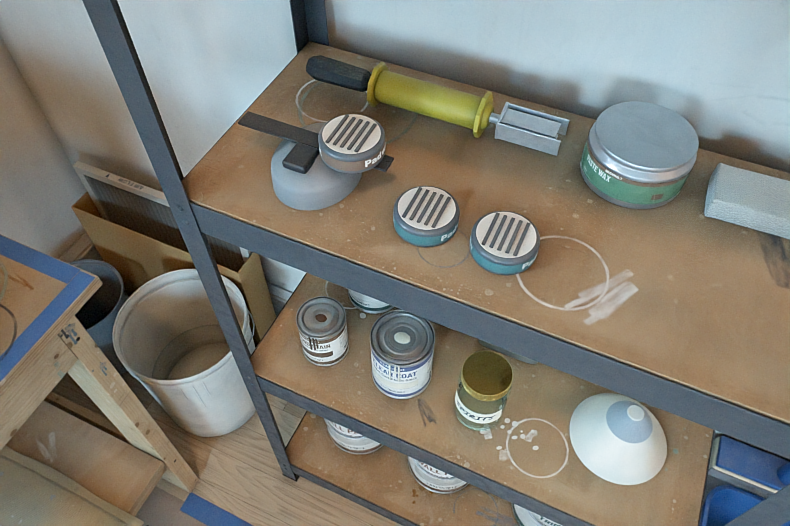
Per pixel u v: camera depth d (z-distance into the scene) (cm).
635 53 79.4
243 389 155.9
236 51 110.2
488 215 71.1
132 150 150.6
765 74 74.5
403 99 82.2
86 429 143.0
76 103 145.8
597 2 76.7
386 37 94.1
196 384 138.8
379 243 72.3
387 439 108.4
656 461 101.3
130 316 150.0
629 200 73.8
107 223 159.5
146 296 153.1
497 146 81.8
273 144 82.4
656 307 66.7
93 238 170.9
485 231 69.7
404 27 91.4
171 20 111.4
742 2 69.8
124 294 164.6
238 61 111.8
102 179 155.4
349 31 96.3
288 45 103.8
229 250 155.0
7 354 83.8
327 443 153.4
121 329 147.4
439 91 80.8
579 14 78.8
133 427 124.7
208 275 89.5
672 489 100.7
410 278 69.3
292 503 155.6
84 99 143.0
